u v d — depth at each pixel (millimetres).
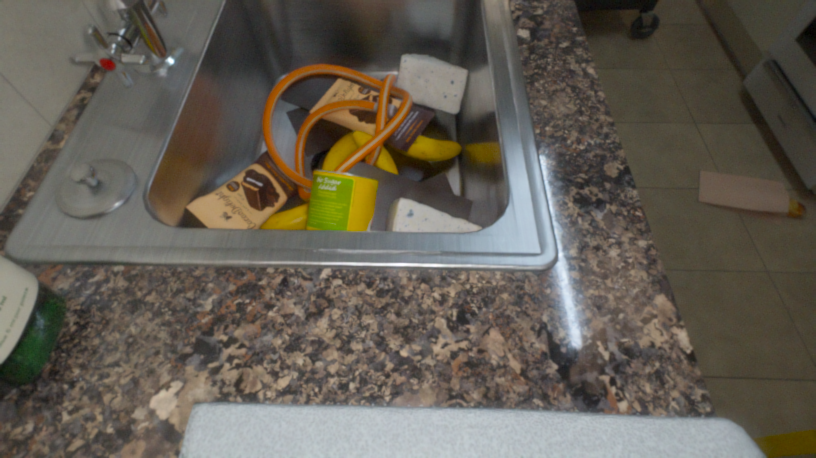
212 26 556
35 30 439
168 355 334
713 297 1339
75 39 489
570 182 430
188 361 332
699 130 1719
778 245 1442
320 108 614
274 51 739
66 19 477
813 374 1222
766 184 1524
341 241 388
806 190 1565
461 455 292
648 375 331
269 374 327
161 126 460
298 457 290
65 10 475
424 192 562
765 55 1691
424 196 562
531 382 327
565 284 371
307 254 378
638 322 354
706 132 1713
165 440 303
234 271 373
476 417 308
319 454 292
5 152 407
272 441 296
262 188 567
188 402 317
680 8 2162
